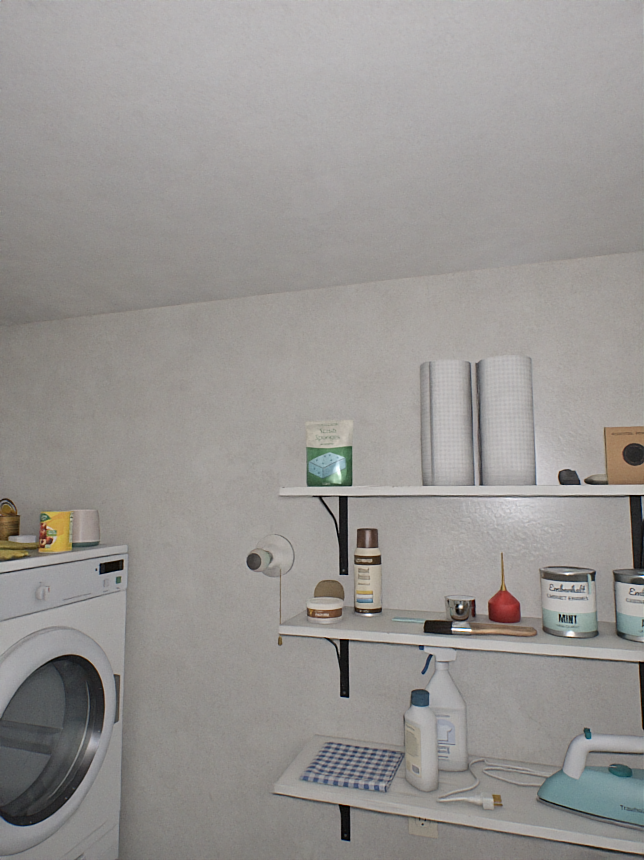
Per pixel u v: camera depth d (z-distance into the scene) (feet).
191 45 2.307
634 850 3.233
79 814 4.569
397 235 4.058
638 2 2.103
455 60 2.394
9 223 3.840
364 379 4.904
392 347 4.856
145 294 5.258
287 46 2.315
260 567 4.575
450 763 4.079
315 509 4.922
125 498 5.527
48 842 4.257
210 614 5.126
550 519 4.337
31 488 5.892
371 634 3.884
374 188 3.421
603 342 4.347
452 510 4.567
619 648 3.440
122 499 5.536
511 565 4.390
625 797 3.413
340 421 4.525
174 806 5.047
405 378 4.794
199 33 2.246
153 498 5.430
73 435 5.794
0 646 3.934
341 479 4.389
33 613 4.232
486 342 4.618
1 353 6.206
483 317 4.646
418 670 4.523
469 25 2.211
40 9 2.124
